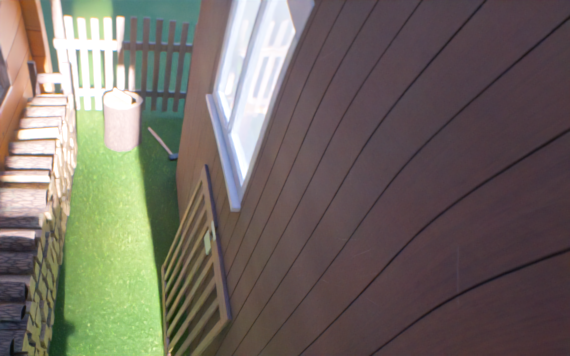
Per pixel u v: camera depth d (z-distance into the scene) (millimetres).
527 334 387
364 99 618
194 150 2337
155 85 3536
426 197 484
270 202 1062
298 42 871
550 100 415
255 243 1186
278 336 994
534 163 406
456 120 471
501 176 420
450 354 442
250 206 1239
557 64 423
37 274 1999
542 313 381
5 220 2098
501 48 464
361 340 630
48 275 2217
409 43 563
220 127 1632
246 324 1259
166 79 3477
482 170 434
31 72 2733
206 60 1933
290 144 914
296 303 892
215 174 1759
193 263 2298
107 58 3293
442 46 519
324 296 761
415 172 503
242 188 1323
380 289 577
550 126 408
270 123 1044
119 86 3547
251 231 1227
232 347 1418
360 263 633
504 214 410
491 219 417
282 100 949
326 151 737
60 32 3143
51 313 2295
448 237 451
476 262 422
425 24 551
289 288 932
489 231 417
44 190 2123
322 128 749
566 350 372
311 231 818
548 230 387
